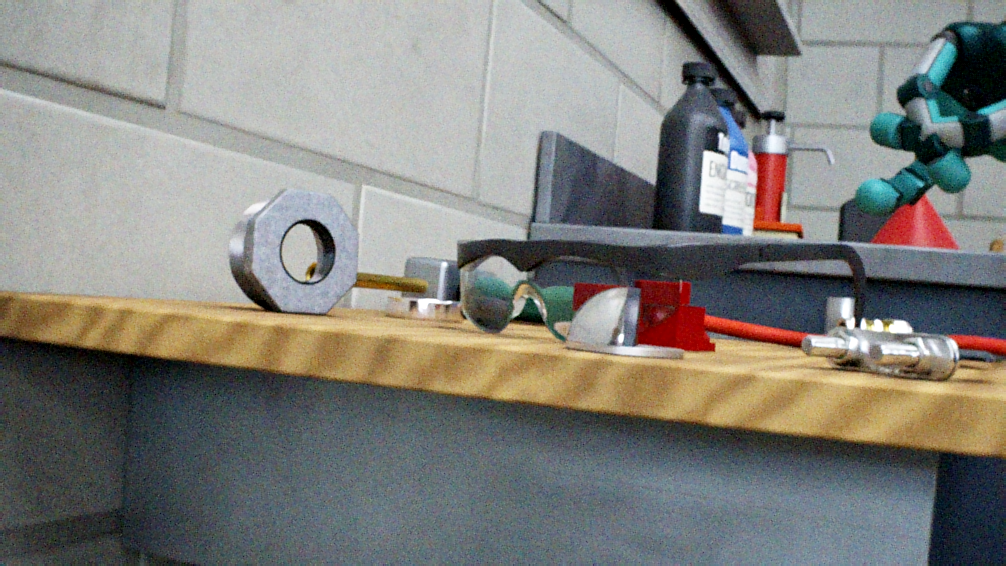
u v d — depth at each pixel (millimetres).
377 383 412
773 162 1922
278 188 730
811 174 2929
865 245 1048
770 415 360
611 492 501
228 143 677
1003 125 630
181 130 633
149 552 593
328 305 565
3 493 521
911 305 1039
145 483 595
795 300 1079
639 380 376
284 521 562
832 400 353
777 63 2800
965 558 1011
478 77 1026
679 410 371
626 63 1486
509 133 1108
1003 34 648
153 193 612
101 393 584
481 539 523
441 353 403
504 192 1107
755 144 1939
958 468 1017
